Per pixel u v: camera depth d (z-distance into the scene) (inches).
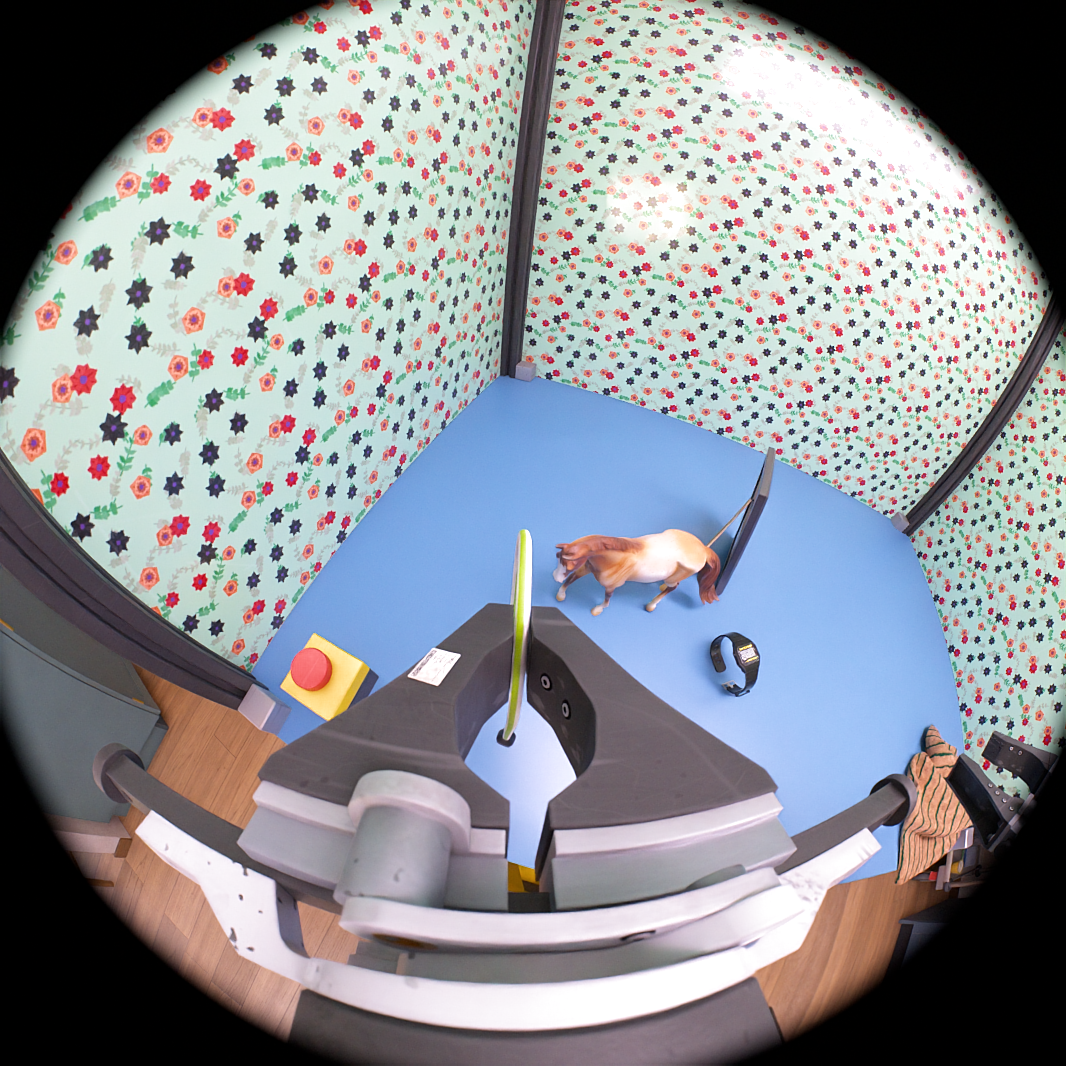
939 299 10.30
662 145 12.82
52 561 2.53
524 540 4.86
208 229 4.27
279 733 10.37
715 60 5.95
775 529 21.31
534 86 10.55
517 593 4.31
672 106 10.14
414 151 8.83
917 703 12.53
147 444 5.52
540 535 18.68
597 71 9.19
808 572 19.07
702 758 1.98
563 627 3.94
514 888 14.59
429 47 4.47
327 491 14.56
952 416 15.18
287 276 7.81
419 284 14.66
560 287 23.79
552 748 11.90
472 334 22.40
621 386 28.81
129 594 5.39
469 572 16.72
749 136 9.92
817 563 19.70
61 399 2.45
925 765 8.83
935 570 19.19
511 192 17.40
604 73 9.23
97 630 3.83
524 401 27.59
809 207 11.91
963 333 10.39
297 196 6.14
